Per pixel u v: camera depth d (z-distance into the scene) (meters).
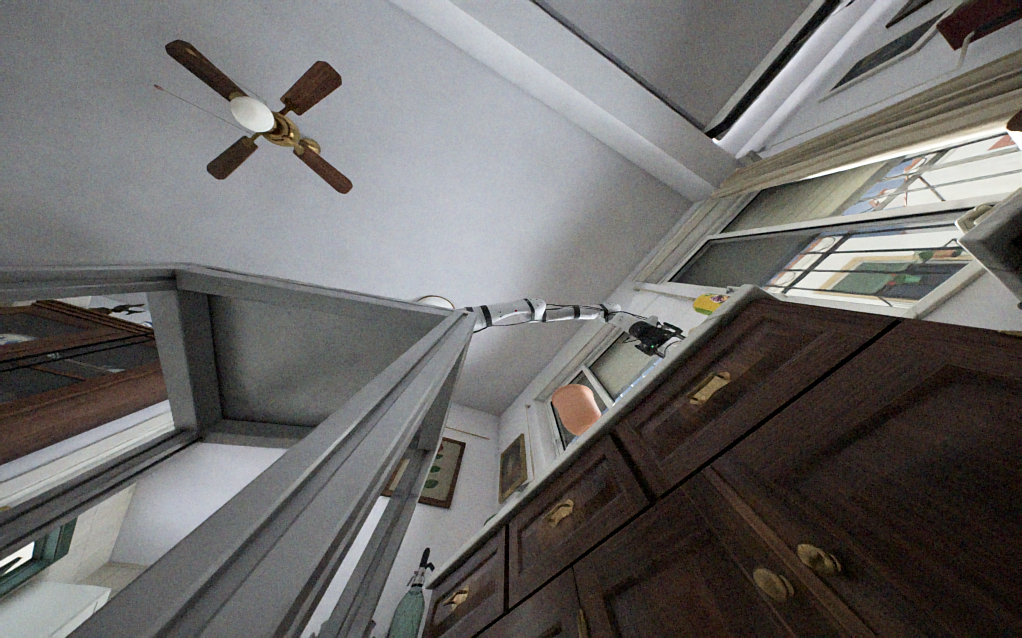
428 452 0.464
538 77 1.413
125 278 0.281
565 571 0.468
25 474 0.926
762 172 1.272
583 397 0.864
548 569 0.501
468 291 2.040
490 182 1.750
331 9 1.363
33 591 2.082
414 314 0.363
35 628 1.955
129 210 1.635
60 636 2.064
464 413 2.381
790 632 0.240
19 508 0.273
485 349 2.263
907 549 0.219
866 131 0.917
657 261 1.834
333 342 0.408
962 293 0.560
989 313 0.514
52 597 2.093
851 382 0.309
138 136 1.497
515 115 1.615
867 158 0.855
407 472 0.415
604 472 0.537
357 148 1.611
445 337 0.287
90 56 1.354
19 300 0.219
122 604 0.056
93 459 1.052
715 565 0.311
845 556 0.240
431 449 0.469
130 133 1.489
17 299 0.218
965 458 0.222
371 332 0.407
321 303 0.346
